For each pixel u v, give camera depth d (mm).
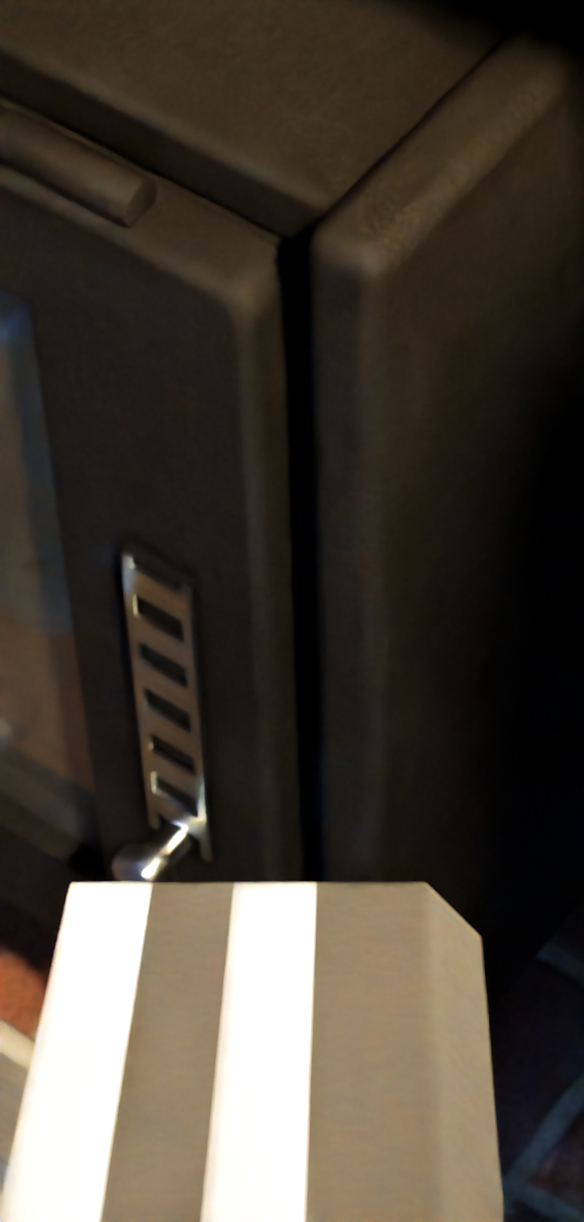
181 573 941
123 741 1055
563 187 857
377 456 841
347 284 788
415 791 1006
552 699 1086
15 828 1175
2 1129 1496
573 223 877
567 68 824
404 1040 96
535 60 823
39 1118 92
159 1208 87
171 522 926
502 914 1168
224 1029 97
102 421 909
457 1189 89
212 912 105
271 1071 95
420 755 993
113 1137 91
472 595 959
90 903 106
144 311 852
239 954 102
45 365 908
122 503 937
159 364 866
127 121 836
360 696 936
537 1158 1368
